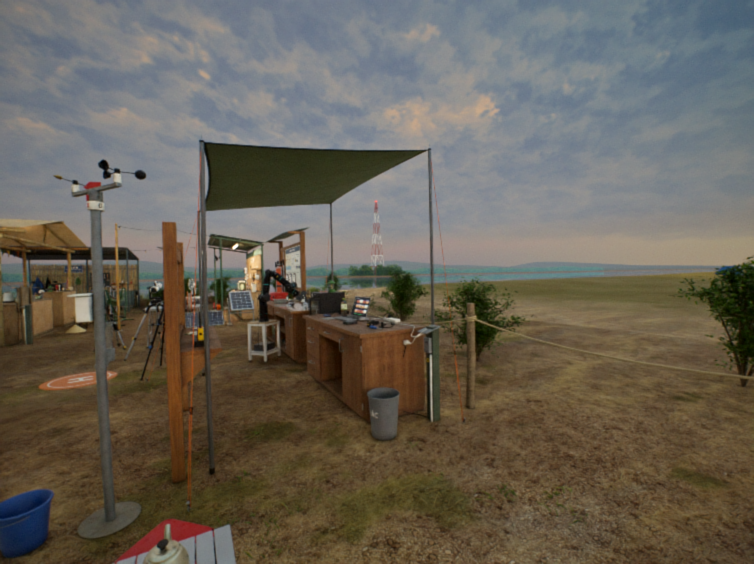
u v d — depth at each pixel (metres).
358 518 1.674
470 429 2.625
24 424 2.794
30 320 6.529
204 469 2.128
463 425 2.698
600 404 3.033
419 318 9.423
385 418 2.462
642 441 2.341
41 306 7.680
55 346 6.245
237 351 5.618
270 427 2.731
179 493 1.883
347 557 1.434
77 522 1.640
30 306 6.549
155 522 1.650
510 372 4.110
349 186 3.915
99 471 2.099
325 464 2.174
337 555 1.446
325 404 3.212
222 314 9.084
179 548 0.861
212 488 1.930
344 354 3.044
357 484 1.955
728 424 2.533
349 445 2.417
